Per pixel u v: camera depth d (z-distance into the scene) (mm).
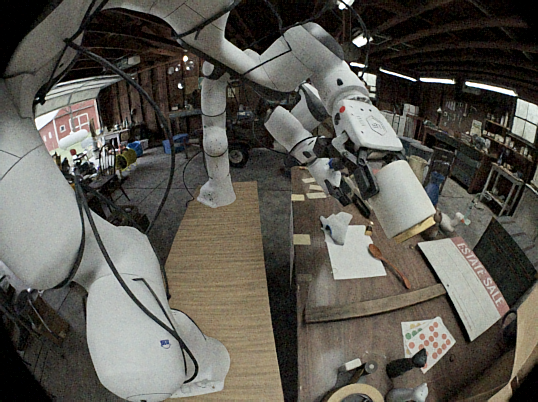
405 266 498
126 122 4333
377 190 216
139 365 82
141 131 4732
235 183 1153
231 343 391
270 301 1139
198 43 169
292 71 275
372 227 670
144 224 1619
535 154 985
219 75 574
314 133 3680
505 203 1609
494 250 967
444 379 175
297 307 413
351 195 806
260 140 2901
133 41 2758
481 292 320
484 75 1744
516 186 1545
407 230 199
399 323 343
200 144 2939
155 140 5346
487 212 1942
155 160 3539
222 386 281
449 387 149
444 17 1537
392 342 305
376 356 284
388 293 425
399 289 430
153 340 111
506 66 1066
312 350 317
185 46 171
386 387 214
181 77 4497
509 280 686
